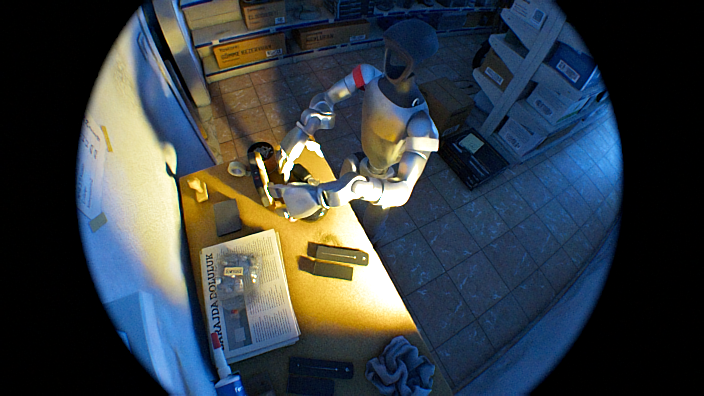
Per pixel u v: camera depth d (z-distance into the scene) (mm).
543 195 1937
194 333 504
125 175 460
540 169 2099
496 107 1968
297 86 2448
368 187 556
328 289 619
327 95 812
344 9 2372
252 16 2090
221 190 751
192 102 2227
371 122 749
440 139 2187
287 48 2593
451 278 1516
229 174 785
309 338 554
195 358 457
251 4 2040
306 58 2718
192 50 2033
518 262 1599
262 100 2296
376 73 740
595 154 2317
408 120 655
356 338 562
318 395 486
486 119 2105
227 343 502
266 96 2332
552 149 2267
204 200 725
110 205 376
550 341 999
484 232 1711
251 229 690
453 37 3410
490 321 1380
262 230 692
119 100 507
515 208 1843
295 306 591
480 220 1762
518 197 1904
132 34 650
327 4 2489
